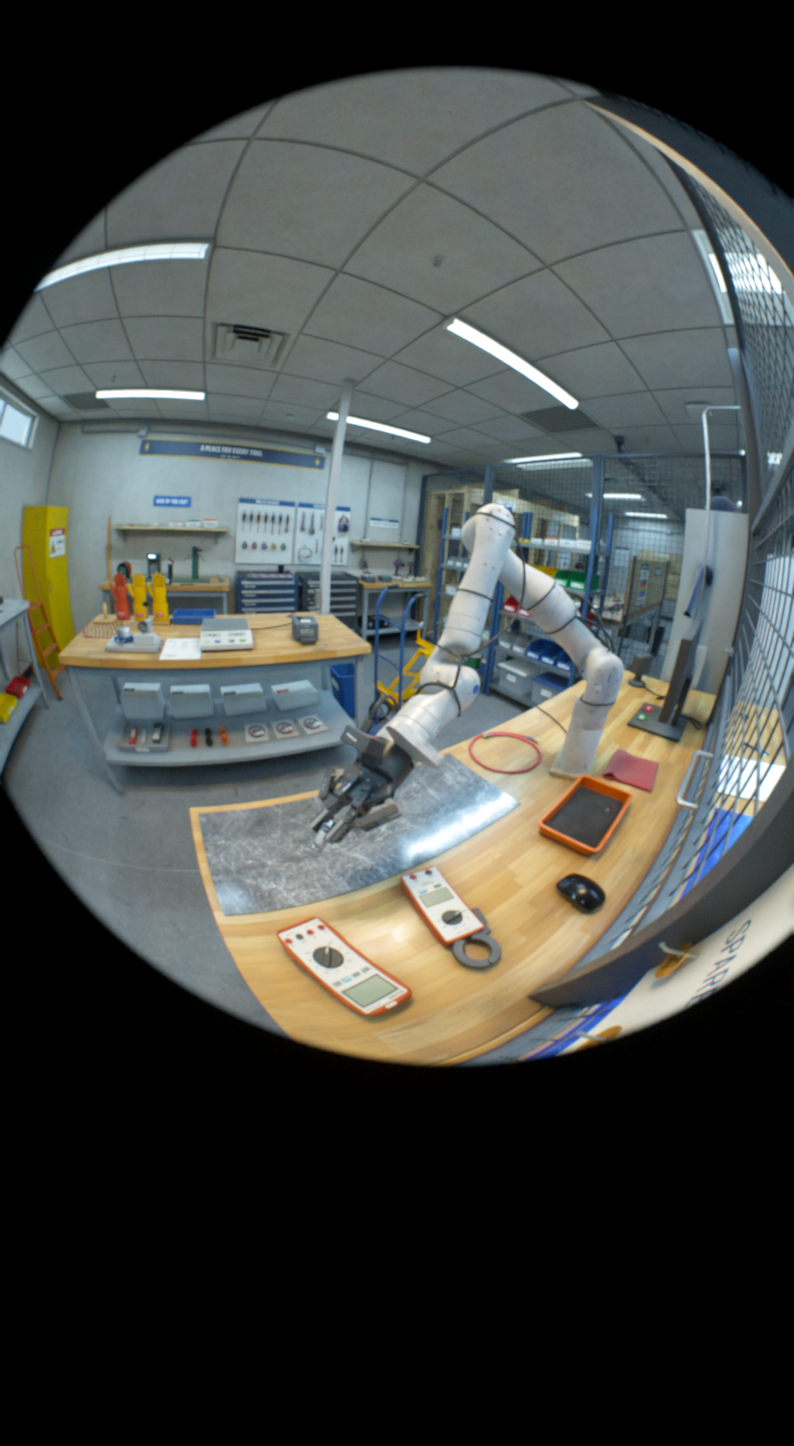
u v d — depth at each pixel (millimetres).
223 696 1578
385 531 4300
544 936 214
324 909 243
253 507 3103
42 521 958
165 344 1006
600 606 2468
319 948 146
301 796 507
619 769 653
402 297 1098
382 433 3367
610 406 1984
